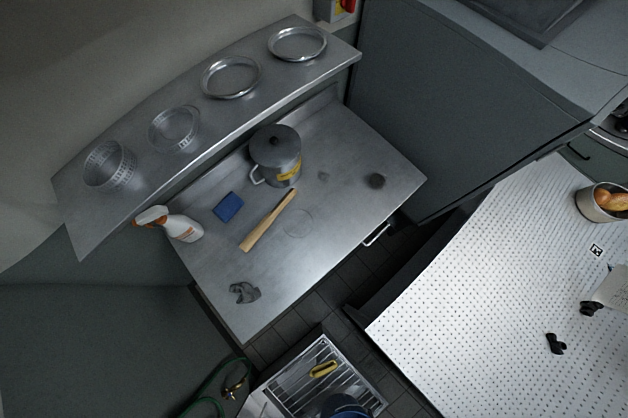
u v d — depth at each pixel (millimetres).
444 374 721
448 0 461
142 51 350
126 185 366
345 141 885
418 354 749
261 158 671
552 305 768
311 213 804
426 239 1650
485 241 858
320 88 844
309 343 1215
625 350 714
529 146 484
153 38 346
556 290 785
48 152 349
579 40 412
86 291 680
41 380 411
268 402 1085
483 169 660
